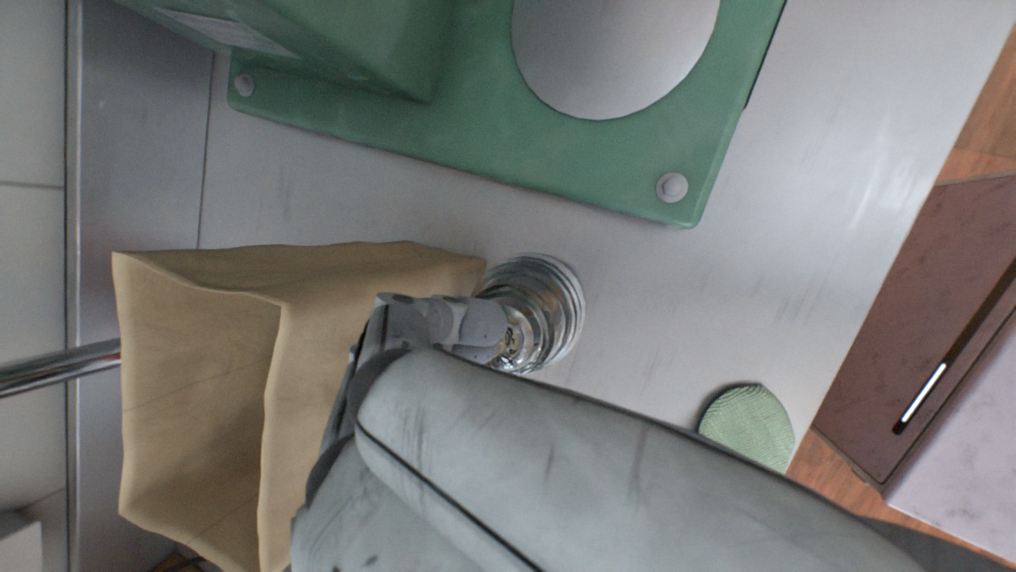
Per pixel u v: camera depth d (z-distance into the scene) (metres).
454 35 0.235
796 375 0.238
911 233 0.616
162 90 0.300
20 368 0.233
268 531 0.123
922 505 0.464
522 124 0.231
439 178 0.286
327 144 0.308
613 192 0.223
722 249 0.239
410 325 0.059
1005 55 0.821
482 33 0.230
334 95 0.264
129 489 0.141
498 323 0.093
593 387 0.276
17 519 0.293
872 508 1.026
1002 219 0.482
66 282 0.301
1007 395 0.425
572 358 0.278
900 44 0.201
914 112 0.203
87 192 0.276
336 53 0.184
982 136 0.852
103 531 0.363
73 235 0.278
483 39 0.230
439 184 0.286
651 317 0.258
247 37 0.198
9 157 0.244
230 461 0.176
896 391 0.527
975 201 0.529
